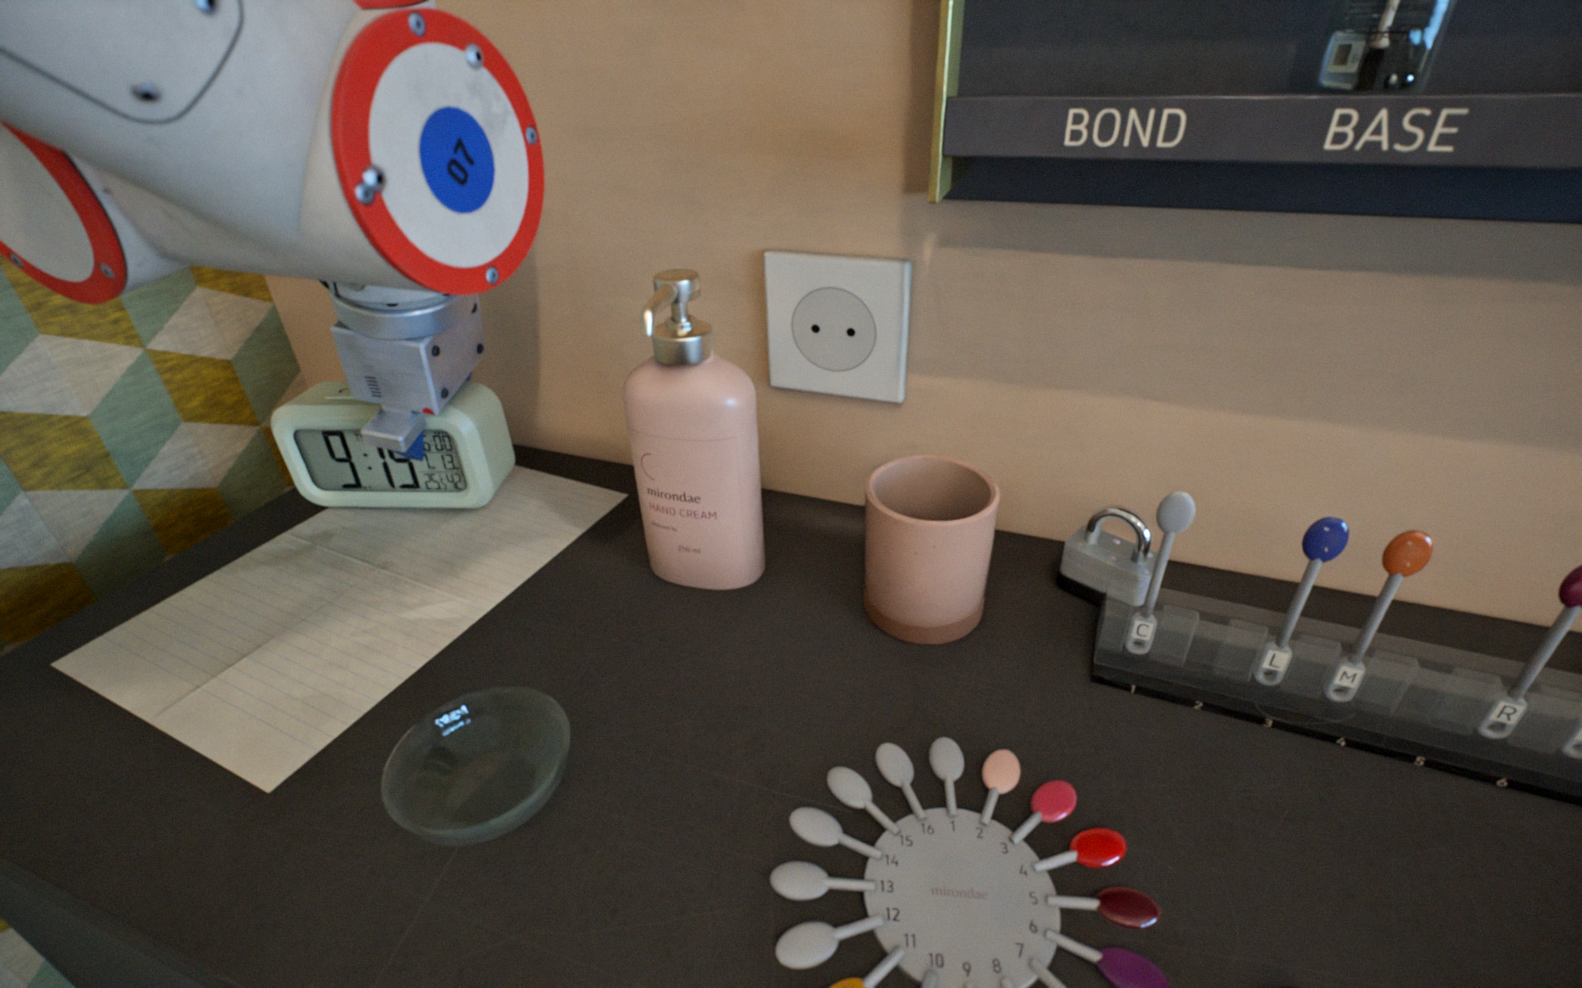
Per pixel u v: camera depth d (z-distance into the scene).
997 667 0.361
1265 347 0.359
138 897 0.277
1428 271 0.322
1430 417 0.349
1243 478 0.394
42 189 0.233
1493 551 0.368
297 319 0.598
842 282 0.409
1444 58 0.275
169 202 0.203
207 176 0.186
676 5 0.377
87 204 0.229
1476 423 0.344
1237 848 0.279
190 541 0.567
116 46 0.155
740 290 0.444
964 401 0.428
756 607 0.404
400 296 0.380
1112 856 0.274
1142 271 0.362
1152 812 0.293
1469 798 0.294
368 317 0.389
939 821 0.290
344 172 0.192
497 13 0.412
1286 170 0.309
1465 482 0.357
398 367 0.411
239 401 0.584
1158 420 0.394
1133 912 0.256
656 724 0.338
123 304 0.502
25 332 0.457
